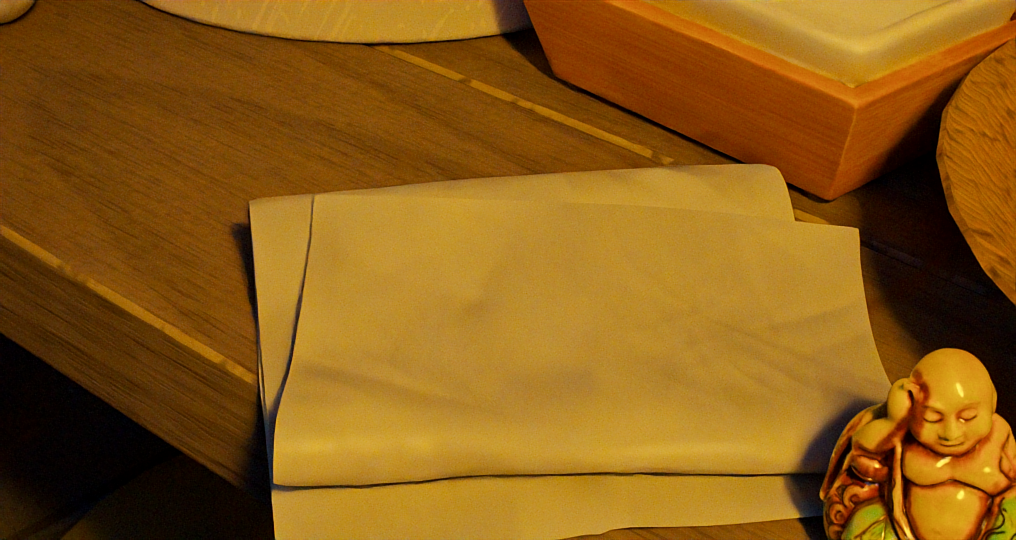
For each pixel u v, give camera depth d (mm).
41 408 1138
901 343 411
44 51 541
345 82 526
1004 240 380
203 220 451
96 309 426
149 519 950
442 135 497
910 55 457
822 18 516
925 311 424
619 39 494
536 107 518
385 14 543
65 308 436
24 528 1167
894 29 447
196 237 444
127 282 424
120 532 940
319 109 509
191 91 518
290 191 466
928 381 311
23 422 1130
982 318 422
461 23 549
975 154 411
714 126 484
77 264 431
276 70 532
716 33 471
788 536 349
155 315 412
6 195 460
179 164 478
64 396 1151
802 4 531
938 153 404
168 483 981
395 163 482
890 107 451
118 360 427
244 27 551
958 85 474
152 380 420
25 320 452
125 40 549
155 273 428
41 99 511
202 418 410
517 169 481
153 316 412
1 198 459
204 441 413
